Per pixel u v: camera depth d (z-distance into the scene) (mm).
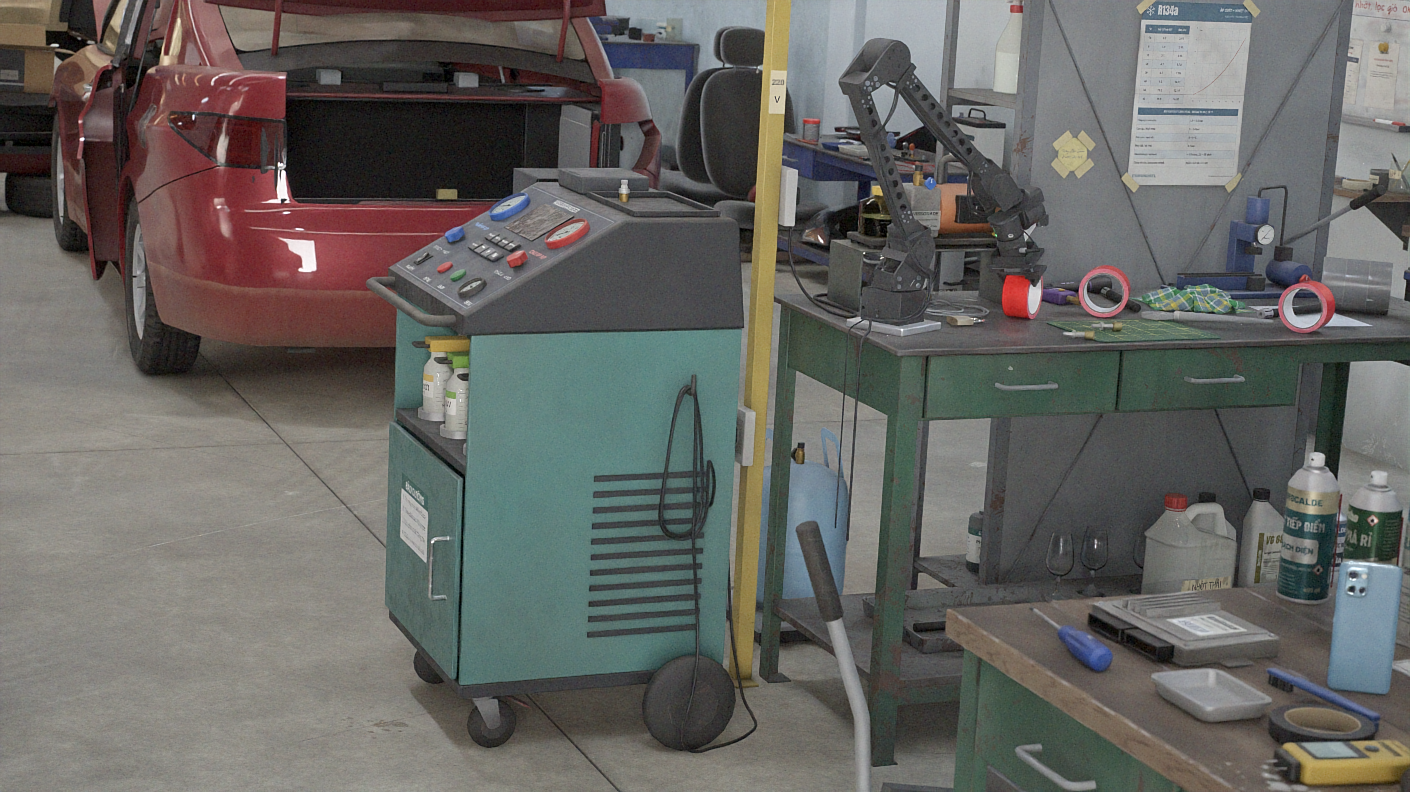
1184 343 4898
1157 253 5648
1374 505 2983
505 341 4609
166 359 7987
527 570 4728
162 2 10138
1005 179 4917
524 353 4629
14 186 11437
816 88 11705
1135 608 2920
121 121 8512
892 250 4860
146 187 7719
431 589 4730
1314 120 5735
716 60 12849
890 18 10954
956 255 9368
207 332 7552
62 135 10118
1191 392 4945
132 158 7958
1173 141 5590
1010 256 4991
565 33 7899
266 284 7353
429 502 4837
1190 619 2904
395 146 8192
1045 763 2800
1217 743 2560
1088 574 5766
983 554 5663
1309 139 5741
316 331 7441
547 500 4712
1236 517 5896
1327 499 3066
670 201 4941
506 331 4600
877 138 4740
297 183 8103
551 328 4632
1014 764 2868
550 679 4797
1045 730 2798
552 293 4618
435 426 4962
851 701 3154
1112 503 5749
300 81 7981
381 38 7769
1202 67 5578
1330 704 2706
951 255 9349
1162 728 2597
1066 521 5710
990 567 5656
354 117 8122
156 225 7653
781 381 5213
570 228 4716
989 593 5391
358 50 7684
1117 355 4872
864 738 3166
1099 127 5516
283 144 7326
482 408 4620
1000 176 4909
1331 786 2452
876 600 4817
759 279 5138
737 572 5292
